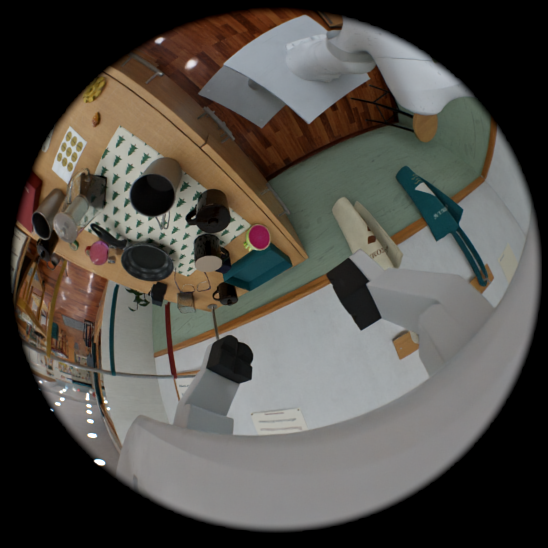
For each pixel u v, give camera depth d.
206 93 0.547
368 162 0.865
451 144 0.467
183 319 1.170
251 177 0.559
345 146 1.017
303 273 0.830
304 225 0.930
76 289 1.262
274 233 0.595
